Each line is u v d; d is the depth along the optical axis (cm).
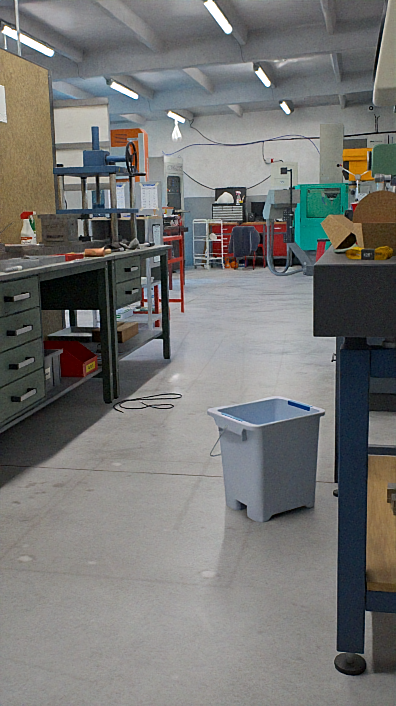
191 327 669.6
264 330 642.3
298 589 198.5
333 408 381.1
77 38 819.3
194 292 975.2
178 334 631.7
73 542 230.6
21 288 292.5
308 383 438.4
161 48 845.1
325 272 139.9
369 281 138.5
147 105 1170.9
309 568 210.1
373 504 198.6
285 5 735.9
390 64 235.3
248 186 1449.6
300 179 1426.2
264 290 979.5
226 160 1449.3
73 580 206.4
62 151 519.4
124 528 240.1
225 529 237.5
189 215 1484.8
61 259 337.5
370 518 189.6
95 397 416.6
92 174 467.9
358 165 811.3
